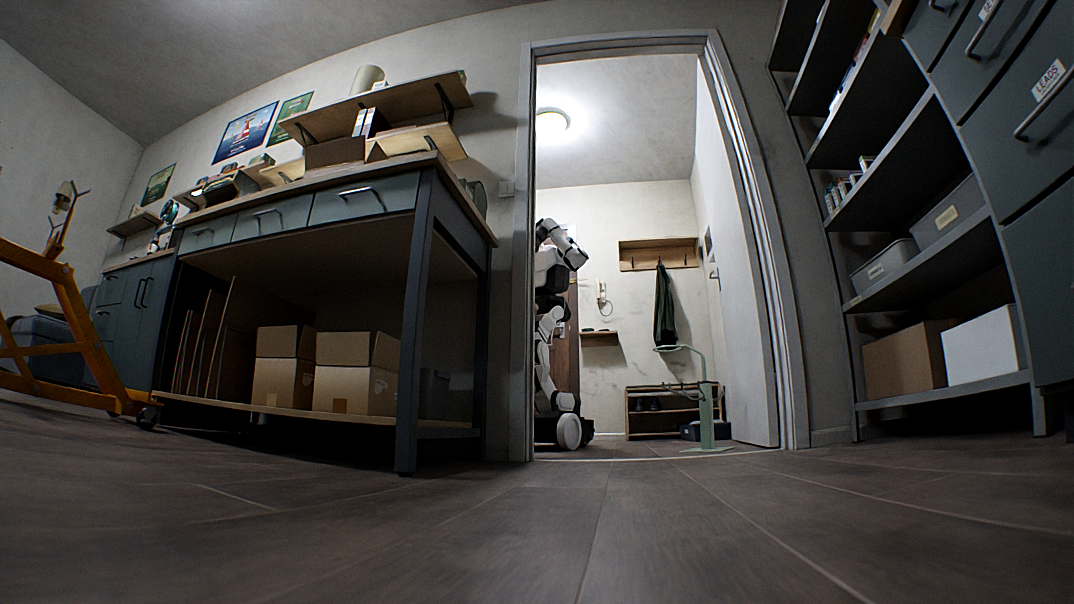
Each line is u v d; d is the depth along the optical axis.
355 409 1.004
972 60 0.383
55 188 1.921
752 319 1.634
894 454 0.718
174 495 0.365
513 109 1.893
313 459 1.033
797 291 1.400
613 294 3.833
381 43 2.320
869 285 1.157
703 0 1.933
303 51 2.330
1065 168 0.248
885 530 0.280
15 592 0.059
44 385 0.674
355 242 1.249
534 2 2.146
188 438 0.993
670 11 1.939
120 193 2.670
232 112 2.535
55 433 0.444
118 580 0.136
